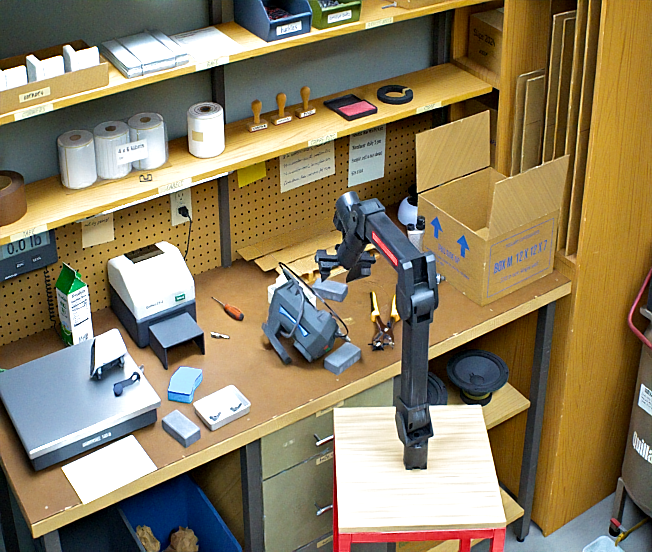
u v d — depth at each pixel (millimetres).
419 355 2292
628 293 3271
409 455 2384
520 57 3180
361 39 3187
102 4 2651
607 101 2862
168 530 3089
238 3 2767
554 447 3362
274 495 2679
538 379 3203
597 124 2871
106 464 2395
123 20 2703
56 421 2405
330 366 2692
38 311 2822
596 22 2813
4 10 2500
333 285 2987
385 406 2804
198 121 2708
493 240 2872
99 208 2540
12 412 2431
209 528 2933
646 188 3125
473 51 3350
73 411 2437
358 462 2422
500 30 3205
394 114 2991
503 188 2789
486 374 3265
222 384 2654
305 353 2672
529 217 2924
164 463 2404
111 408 2448
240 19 2778
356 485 2357
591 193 2967
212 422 2519
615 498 3463
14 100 2316
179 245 3021
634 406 3283
